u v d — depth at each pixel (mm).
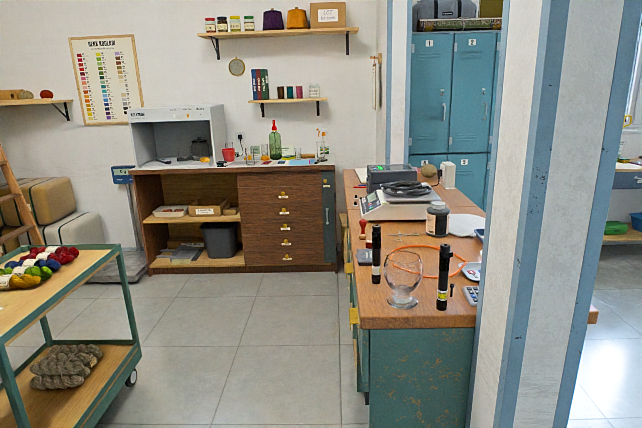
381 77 3000
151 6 3235
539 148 734
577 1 663
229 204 3532
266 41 3298
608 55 686
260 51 3321
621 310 2690
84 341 2171
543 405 904
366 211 1783
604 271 3234
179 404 2020
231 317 2773
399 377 1130
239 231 3773
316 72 3361
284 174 3102
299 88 3280
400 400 1154
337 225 3751
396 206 1746
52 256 1823
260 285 3202
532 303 828
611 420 1830
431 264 1364
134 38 3309
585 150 735
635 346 2326
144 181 3318
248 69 3364
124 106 3459
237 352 2407
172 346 2478
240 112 3469
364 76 3362
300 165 3057
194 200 3694
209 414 1953
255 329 2629
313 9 3012
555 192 759
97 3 3235
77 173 3656
